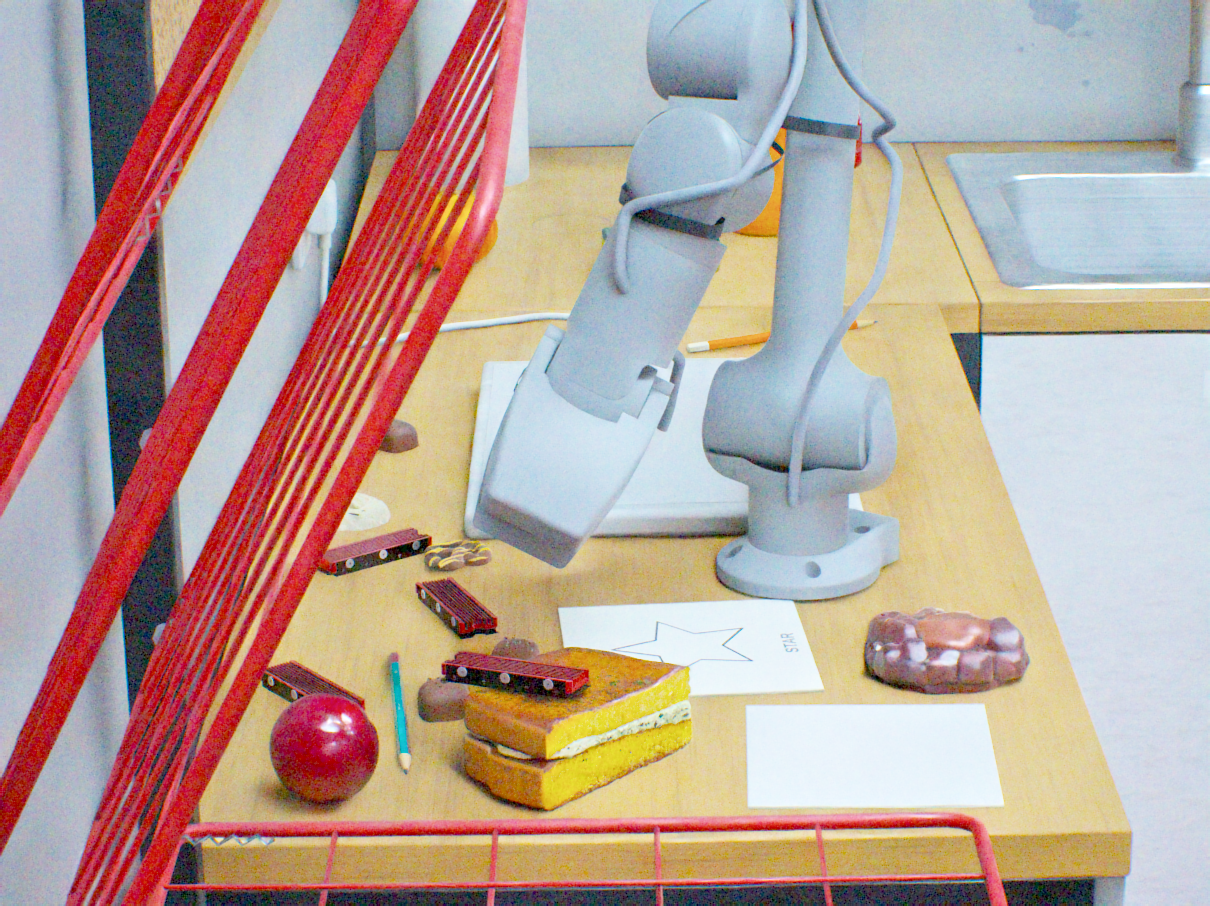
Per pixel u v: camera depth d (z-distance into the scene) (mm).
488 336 2584
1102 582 2744
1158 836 2823
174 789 1023
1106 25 3203
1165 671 2771
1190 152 3113
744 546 2033
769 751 1775
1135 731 2790
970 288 2703
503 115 984
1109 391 2688
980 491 2199
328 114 946
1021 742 1785
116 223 882
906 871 1678
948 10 3198
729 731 1808
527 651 1884
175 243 1846
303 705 1703
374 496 2209
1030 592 2011
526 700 1724
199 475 1941
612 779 1742
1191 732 2790
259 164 2293
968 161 3146
